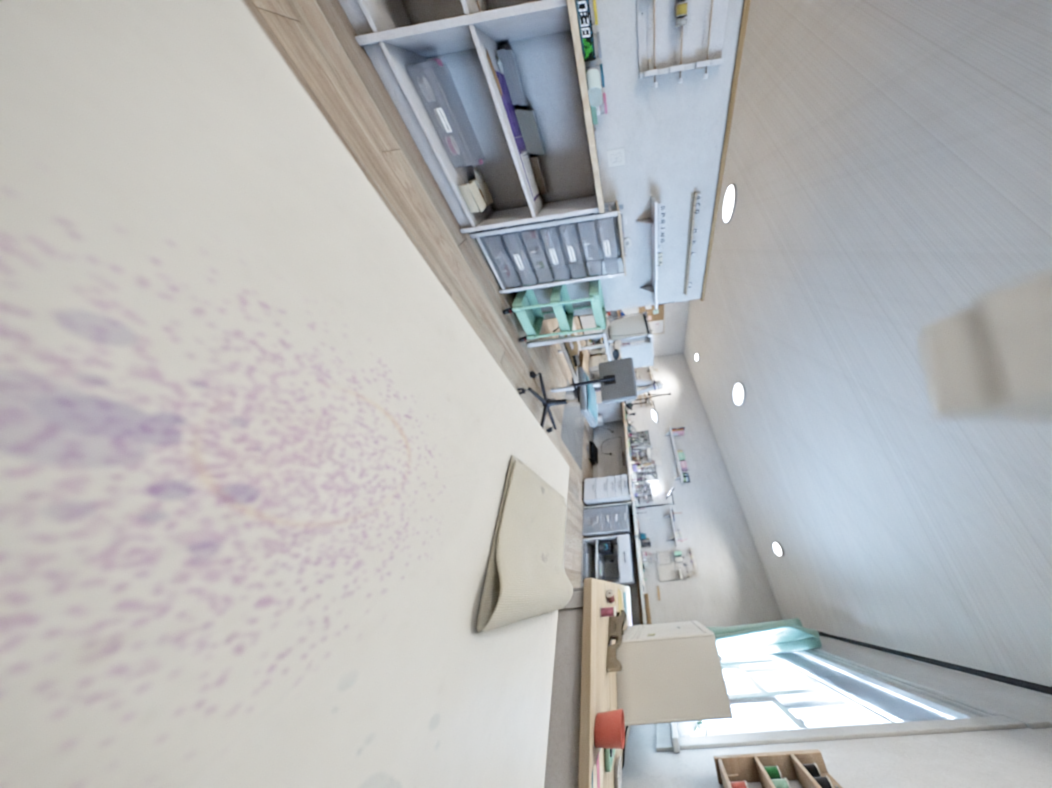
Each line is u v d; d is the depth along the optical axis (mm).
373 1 924
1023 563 951
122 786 53
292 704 78
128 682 55
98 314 57
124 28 64
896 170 1199
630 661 808
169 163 68
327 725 85
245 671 70
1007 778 596
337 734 87
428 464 139
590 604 611
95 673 52
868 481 1561
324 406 96
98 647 52
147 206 64
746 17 1162
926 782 605
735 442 3624
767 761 671
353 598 97
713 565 3307
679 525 3669
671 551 3465
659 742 846
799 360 2048
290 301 90
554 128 1395
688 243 1909
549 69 1240
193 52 75
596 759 496
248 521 74
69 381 53
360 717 94
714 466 4201
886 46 1175
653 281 2053
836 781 618
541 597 217
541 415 2300
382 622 106
